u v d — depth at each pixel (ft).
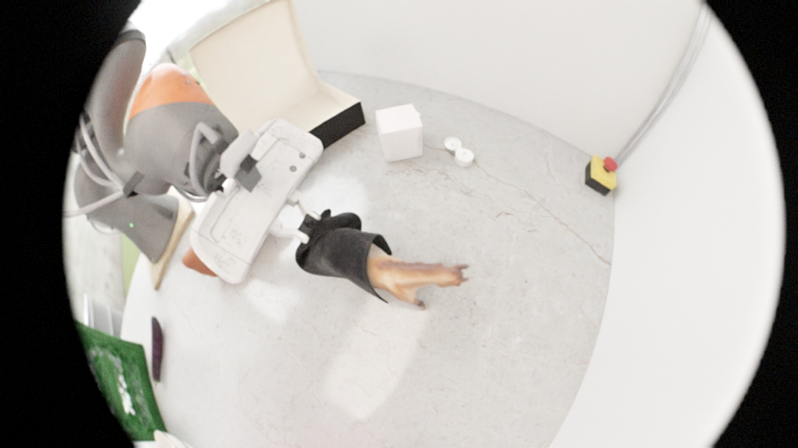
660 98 0.746
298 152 0.748
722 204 0.293
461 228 1.270
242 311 1.018
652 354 0.492
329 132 1.469
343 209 1.321
